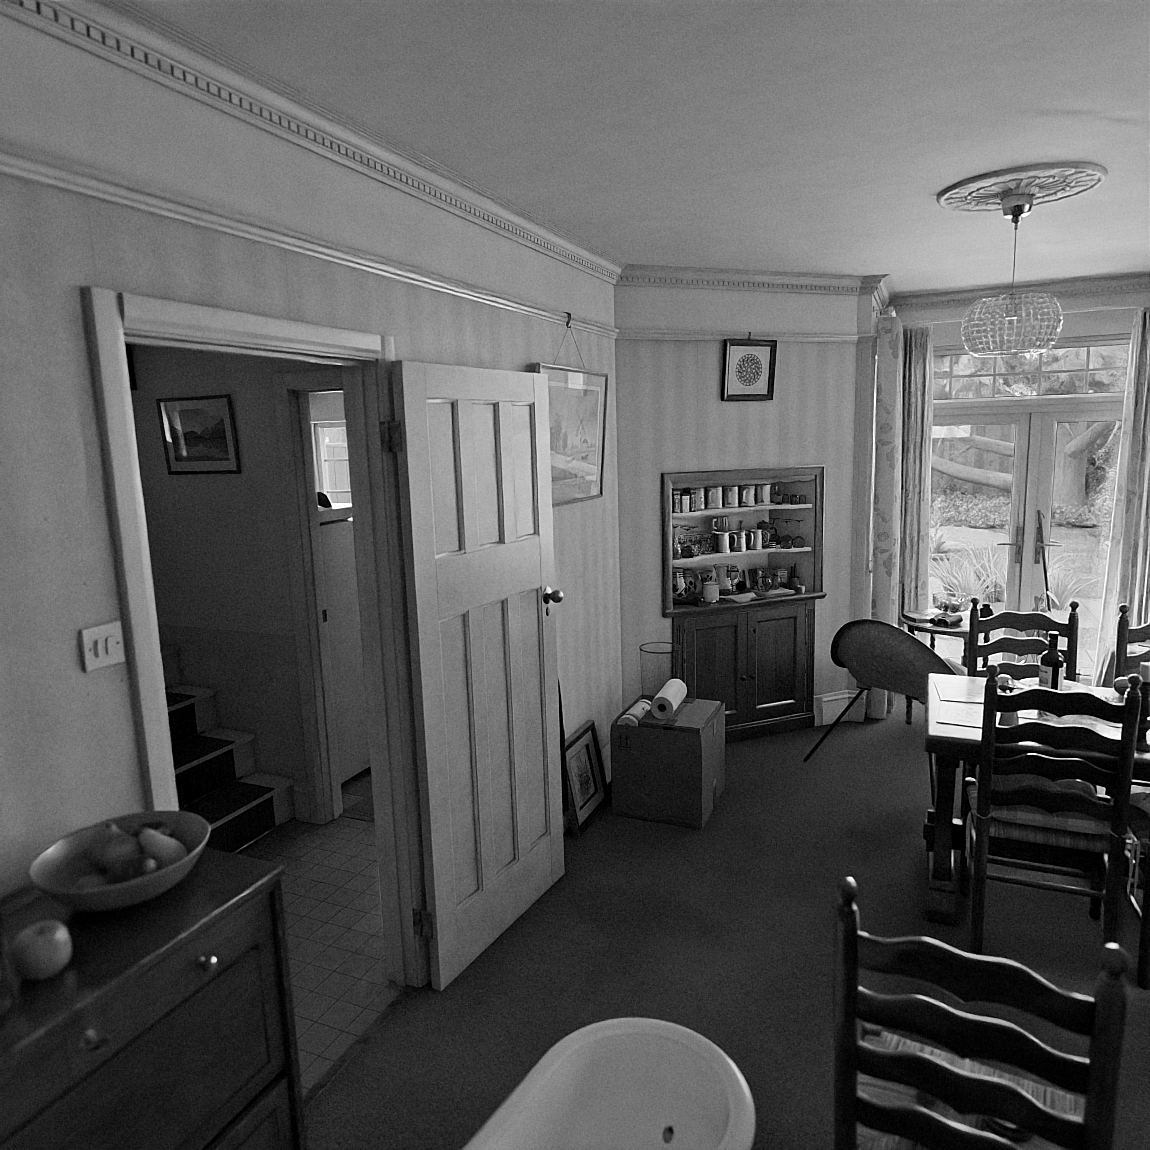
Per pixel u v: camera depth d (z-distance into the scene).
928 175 2.740
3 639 1.442
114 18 1.538
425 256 2.588
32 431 1.475
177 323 1.728
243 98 1.856
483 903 2.856
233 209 1.876
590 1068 1.642
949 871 3.014
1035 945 2.824
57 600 1.530
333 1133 2.142
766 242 3.647
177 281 1.745
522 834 3.059
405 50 1.750
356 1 1.550
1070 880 3.216
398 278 2.450
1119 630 3.390
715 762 3.885
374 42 1.711
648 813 3.804
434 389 2.474
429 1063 2.373
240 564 3.845
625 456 4.264
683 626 4.515
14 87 1.424
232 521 3.821
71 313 1.534
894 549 4.960
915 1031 1.363
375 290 2.363
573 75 1.897
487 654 2.817
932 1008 1.333
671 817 3.759
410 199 2.503
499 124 2.180
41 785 1.515
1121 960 1.174
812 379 4.623
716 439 4.450
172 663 4.088
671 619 4.506
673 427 4.343
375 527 2.467
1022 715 2.921
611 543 4.219
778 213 3.164
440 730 2.590
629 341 4.181
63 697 1.548
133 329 1.645
